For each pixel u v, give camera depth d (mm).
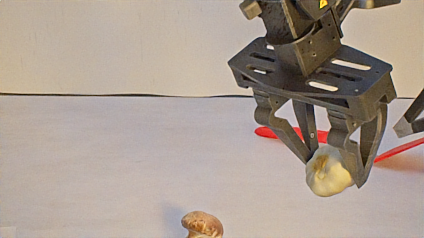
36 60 1648
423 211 1117
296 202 1155
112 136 1423
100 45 1620
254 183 1219
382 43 1547
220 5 1575
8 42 1649
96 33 1615
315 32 760
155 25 1596
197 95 1611
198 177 1247
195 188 1210
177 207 1153
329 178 802
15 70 1660
